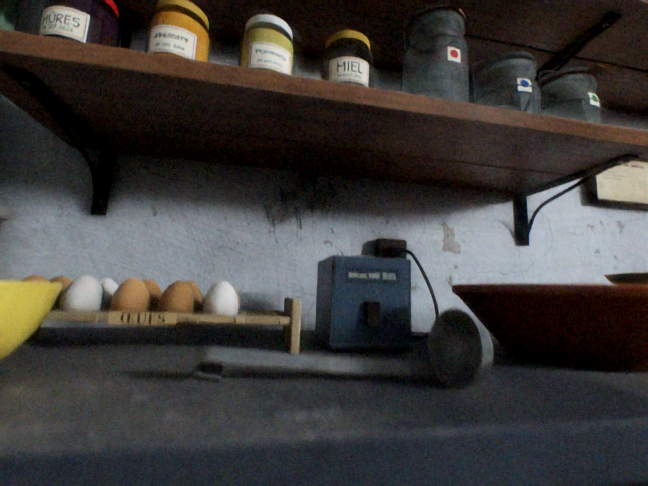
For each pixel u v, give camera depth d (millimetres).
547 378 315
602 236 800
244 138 529
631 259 807
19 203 570
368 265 426
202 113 457
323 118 458
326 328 427
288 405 216
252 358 261
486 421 201
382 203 700
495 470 188
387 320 421
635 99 819
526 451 193
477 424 196
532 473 192
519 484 189
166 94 414
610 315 318
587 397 258
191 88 400
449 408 222
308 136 514
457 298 703
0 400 207
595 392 273
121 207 600
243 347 420
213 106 438
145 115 468
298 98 413
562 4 563
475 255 726
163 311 377
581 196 805
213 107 440
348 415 203
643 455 208
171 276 599
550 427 200
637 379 324
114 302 369
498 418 207
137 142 558
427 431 185
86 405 204
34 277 366
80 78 388
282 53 445
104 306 412
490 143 515
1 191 567
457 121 453
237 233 632
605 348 338
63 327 542
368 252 679
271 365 262
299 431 177
